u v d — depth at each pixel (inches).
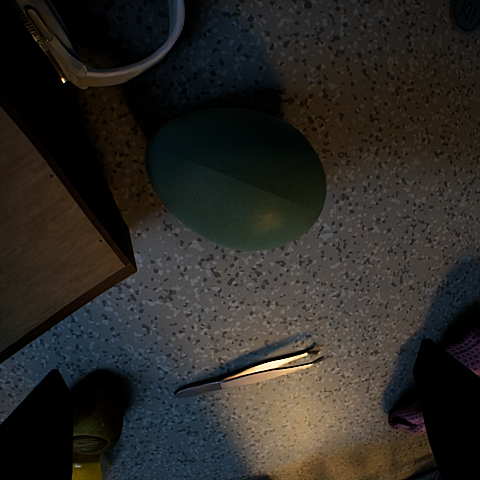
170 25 5.20
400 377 11.89
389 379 11.75
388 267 9.71
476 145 8.79
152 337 8.41
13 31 4.82
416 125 8.04
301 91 6.90
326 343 10.21
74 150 4.84
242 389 10.00
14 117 3.34
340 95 7.18
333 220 8.57
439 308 11.04
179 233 7.53
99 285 5.51
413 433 12.36
